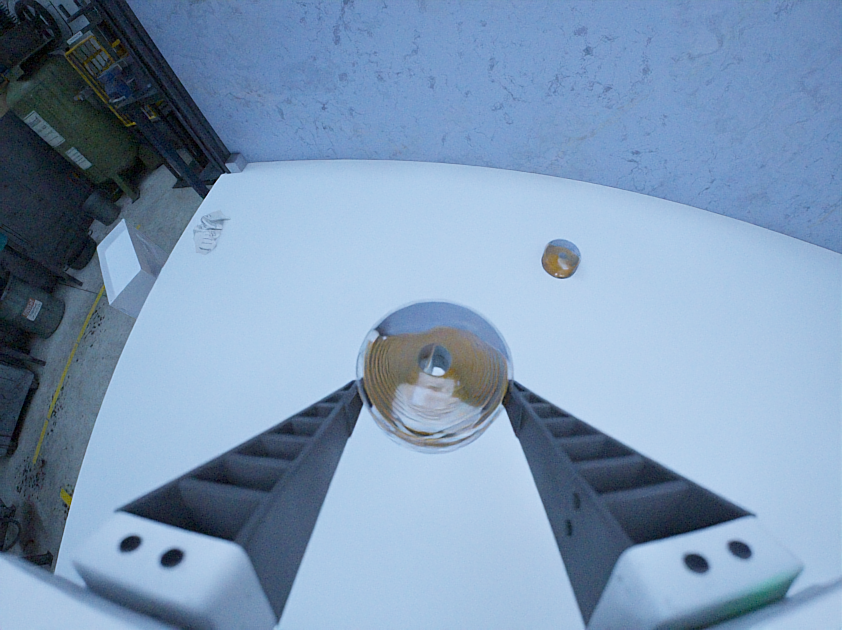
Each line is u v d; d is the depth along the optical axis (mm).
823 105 247
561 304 472
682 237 489
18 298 1524
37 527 1219
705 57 282
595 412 404
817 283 410
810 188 356
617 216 522
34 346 1843
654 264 476
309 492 72
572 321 459
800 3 174
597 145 481
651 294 457
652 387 403
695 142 399
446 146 581
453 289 505
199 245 606
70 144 1643
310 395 467
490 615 321
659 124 400
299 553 62
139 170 2518
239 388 487
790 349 379
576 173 552
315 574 364
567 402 416
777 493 306
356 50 425
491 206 561
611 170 517
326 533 386
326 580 360
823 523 269
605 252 496
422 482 401
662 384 402
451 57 410
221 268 596
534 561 342
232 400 480
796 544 270
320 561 371
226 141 667
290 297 541
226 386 491
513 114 479
